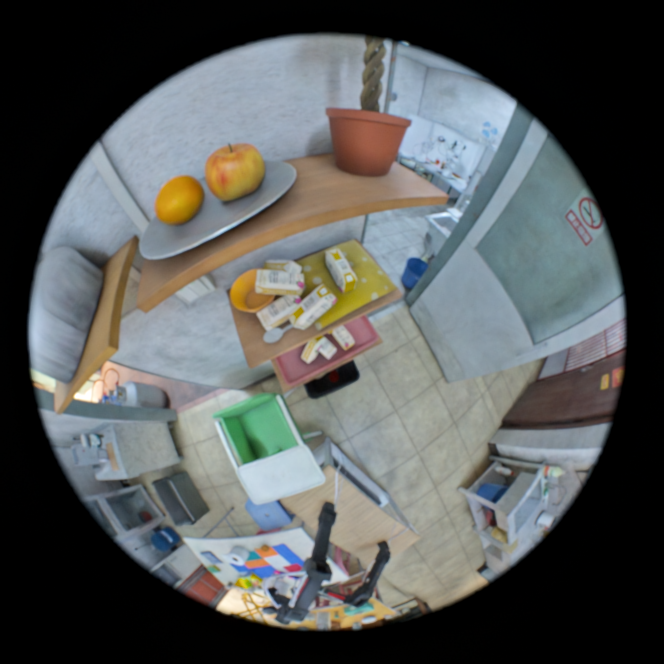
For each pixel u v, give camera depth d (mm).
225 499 1128
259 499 636
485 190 571
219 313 525
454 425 1410
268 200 139
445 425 1417
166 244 134
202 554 391
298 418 1473
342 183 186
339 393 1555
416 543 910
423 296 1525
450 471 1232
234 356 845
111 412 628
